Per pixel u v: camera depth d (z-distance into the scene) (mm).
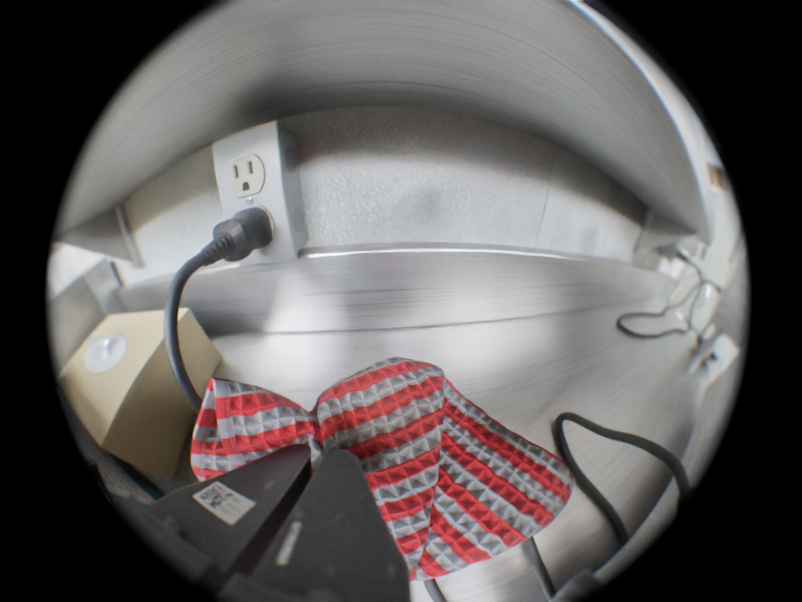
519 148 128
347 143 122
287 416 75
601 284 204
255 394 72
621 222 172
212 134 75
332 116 106
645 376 113
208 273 137
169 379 81
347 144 122
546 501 51
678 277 304
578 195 153
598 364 146
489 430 100
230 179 87
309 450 68
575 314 222
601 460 69
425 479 72
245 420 61
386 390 105
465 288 182
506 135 121
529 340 186
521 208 166
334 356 172
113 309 105
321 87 66
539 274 180
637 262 226
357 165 134
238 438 56
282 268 149
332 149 123
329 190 144
